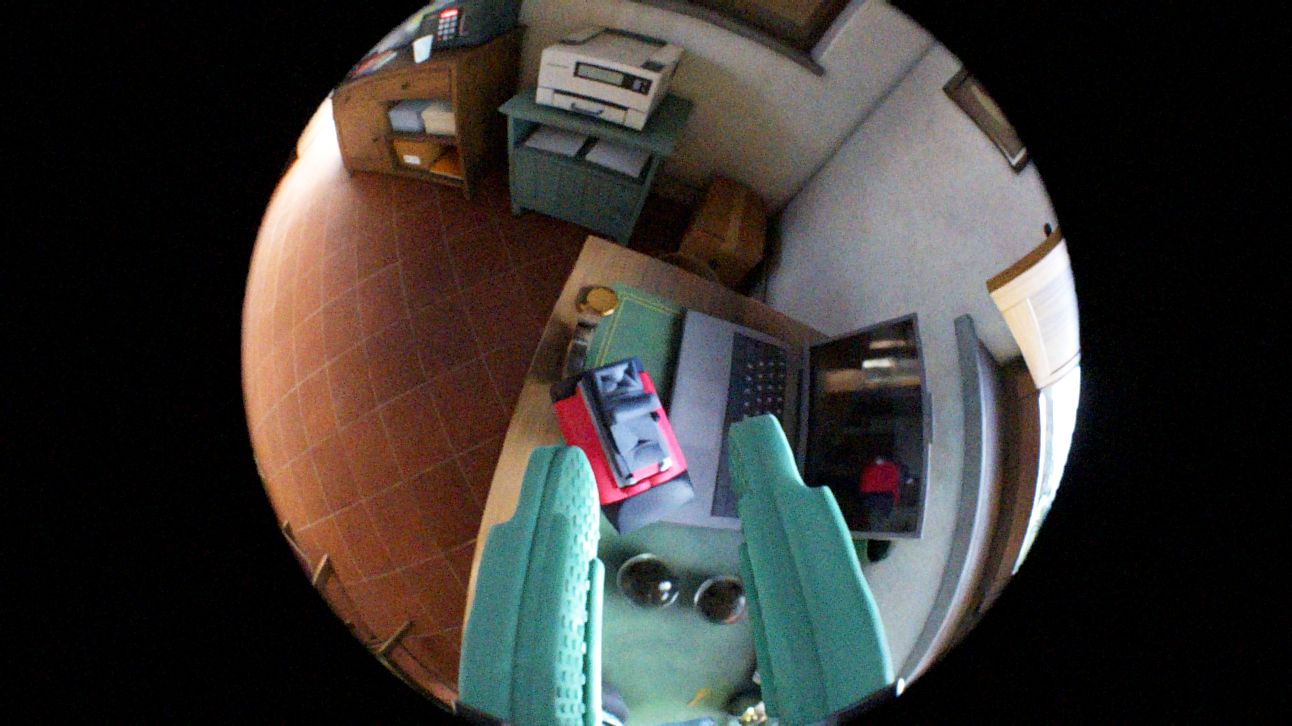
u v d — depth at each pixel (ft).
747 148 4.079
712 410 1.533
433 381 3.387
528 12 2.253
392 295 3.476
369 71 1.488
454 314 3.713
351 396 2.894
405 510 2.760
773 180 4.472
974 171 1.321
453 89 2.300
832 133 3.365
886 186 2.486
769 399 1.643
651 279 1.733
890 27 1.363
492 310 3.893
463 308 3.774
